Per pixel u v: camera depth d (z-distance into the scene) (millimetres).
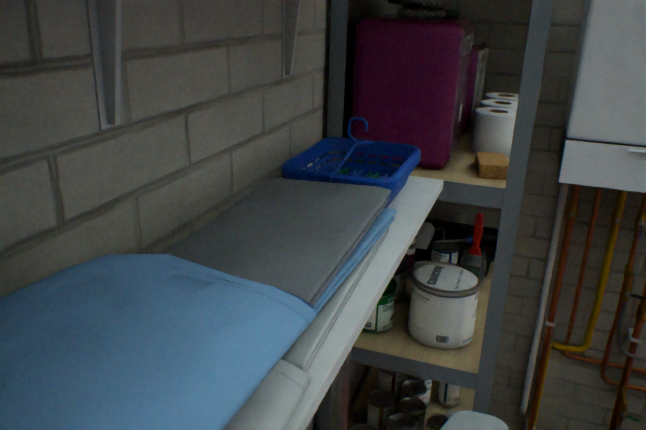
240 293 436
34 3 494
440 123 1205
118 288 409
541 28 1024
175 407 317
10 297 426
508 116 1331
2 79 476
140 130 654
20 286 525
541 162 1896
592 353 2047
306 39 1074
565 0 1725
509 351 2150
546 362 2072
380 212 777
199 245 623
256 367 368
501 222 1160
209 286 442
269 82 952
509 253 1175
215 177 831
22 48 489
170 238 744
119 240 648
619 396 1988
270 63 945
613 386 2060
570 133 1559
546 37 1026
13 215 506
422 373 1336
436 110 1198
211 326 386
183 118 732
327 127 1218
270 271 565
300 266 585
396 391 1845
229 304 417
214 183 830
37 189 527
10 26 475
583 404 2120
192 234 656
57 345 346
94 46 564
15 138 496
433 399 1876
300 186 826
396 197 988
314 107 1166
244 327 393
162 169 706
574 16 1731
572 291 1999
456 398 1831
